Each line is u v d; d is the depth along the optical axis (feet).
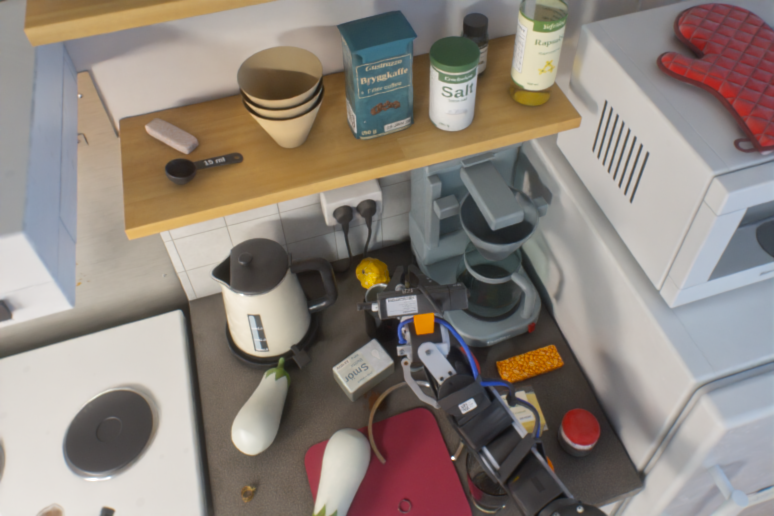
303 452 3.905
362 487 3.754
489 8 3.691
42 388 4.157
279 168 3.192
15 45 2.641
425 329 3.145
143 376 4.189
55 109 2.656
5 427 4.002
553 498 2.897
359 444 3.670
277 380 4.034
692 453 3.201
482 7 3.672
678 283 3.118
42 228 2.170
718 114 2.936
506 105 3.450
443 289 3.111
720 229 2.826
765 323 3.230
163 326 4.421
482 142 3.279
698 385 3.089
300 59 3.177
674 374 3.183
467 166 3.902
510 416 3.267
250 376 4.230
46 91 2.595
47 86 2.625
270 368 4.231
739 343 3.163
